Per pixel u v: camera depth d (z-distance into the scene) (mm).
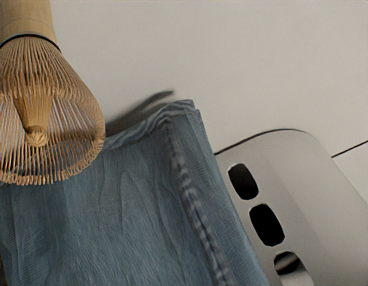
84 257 367
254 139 481
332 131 505
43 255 381
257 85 449
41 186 398
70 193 385
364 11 422
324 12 415
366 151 535
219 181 367
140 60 408
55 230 380
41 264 380
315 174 441
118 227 374
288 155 459
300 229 408
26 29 320
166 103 441
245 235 351
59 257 374
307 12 412
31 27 322
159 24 391
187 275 355
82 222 375
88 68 403
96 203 382
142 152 402
